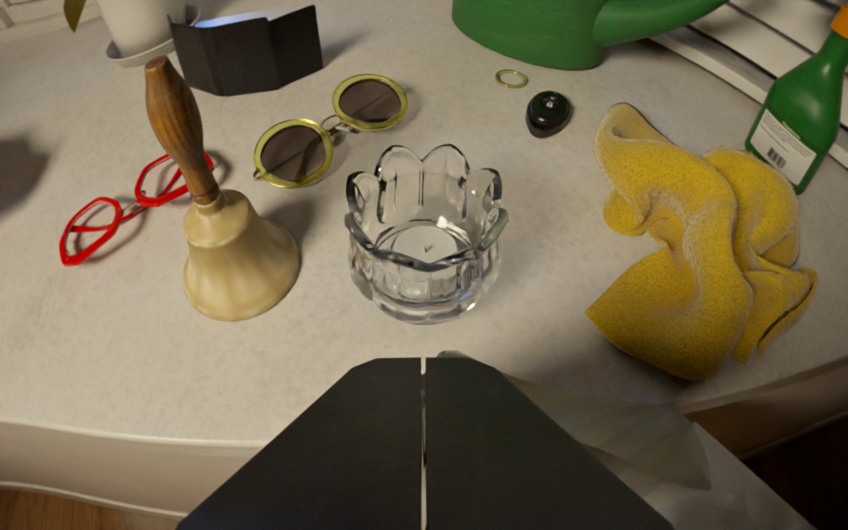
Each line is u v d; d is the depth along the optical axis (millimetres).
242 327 289
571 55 439
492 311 301
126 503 650
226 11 539
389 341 287
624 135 365
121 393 257
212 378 269
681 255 321
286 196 350
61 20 582
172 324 287
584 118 414
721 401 282
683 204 311
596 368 280
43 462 438
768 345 263
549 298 307
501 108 416
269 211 342
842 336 291
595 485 67
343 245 326
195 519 57
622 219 337
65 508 687
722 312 256
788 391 402
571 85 444
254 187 355
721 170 306
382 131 393
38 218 337
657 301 300
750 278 273
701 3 330
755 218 292
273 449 76
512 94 429
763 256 315
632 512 61
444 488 68
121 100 432
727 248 257
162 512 652
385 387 98
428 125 399
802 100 316
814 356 282
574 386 274
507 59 465
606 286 313
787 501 738
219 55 384
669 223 343
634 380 276
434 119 404
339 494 66
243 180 359
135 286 302
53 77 486
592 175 372
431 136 391
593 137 399
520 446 78
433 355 283
